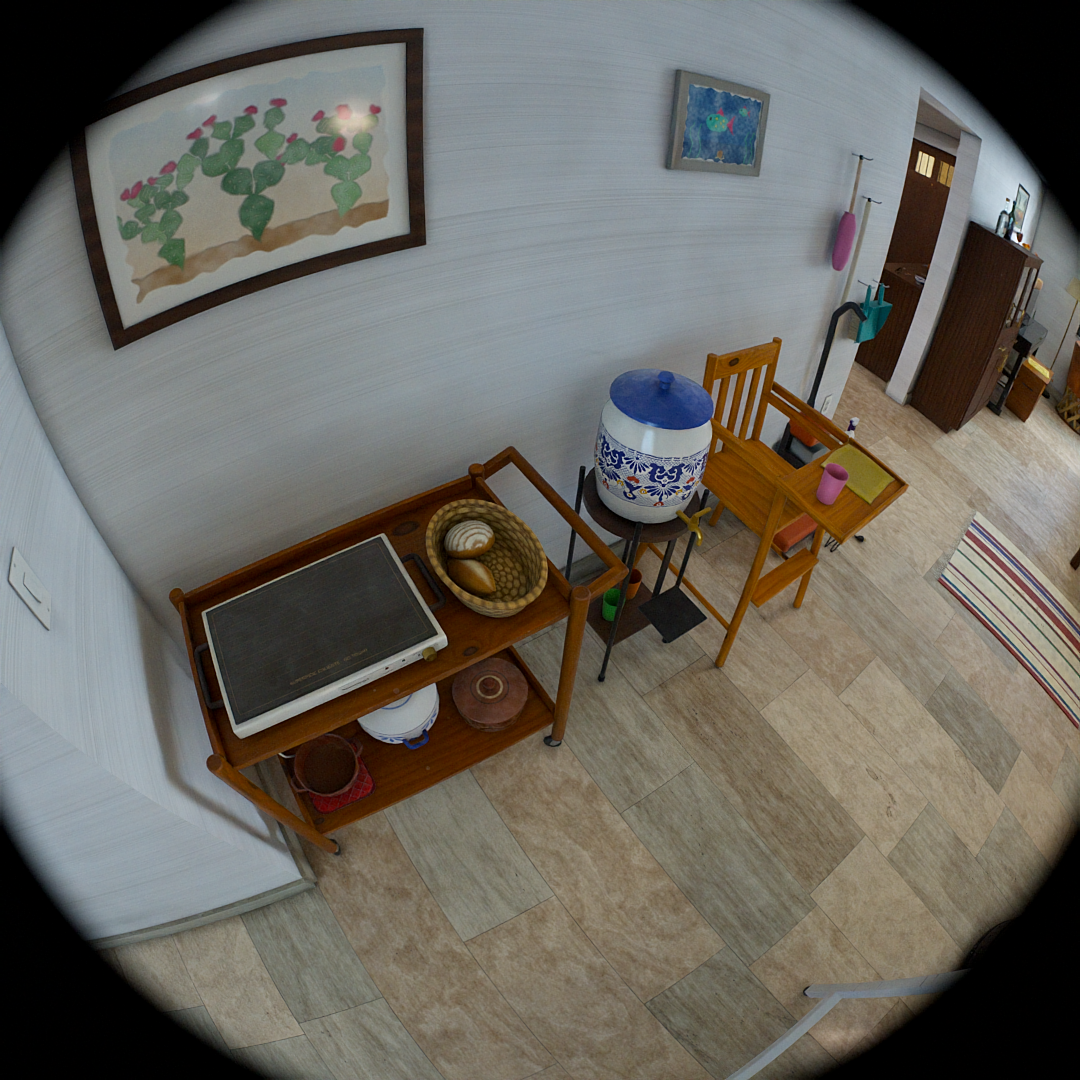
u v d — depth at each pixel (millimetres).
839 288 1856
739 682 1821
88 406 738
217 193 653
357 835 1406
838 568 2192
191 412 897
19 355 575
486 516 1185
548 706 1506
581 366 1420
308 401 1049
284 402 1016
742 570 2170
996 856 1216
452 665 1003
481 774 1579
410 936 1202
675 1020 1025
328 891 1267
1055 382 3945
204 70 472
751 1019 997
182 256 689
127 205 560
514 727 1470
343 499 1268
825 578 2152
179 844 770
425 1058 920
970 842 1288
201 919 1055
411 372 1151
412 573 1145
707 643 1931
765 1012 1008
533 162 946
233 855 912
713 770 1598
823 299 1843
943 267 2470
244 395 950
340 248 861
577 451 1640
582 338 1355
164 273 687
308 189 747
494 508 1168
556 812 1504
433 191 889
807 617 2014
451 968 1144
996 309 2319
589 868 1382
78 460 780
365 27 573
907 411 3186
